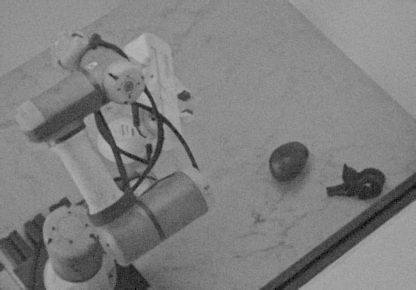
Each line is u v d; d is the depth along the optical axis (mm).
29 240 1962
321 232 1982
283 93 2148
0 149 2066
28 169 2043
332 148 2081
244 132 2097
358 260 1321
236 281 1926
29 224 1935
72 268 1729
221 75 2169
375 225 1299
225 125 2105
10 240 1925
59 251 1681
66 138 1461
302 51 2206
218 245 1964
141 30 2227
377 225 1299
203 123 2106
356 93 2152
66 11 2145
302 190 2029
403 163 2065
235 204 2010
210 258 1950
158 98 1651
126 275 1878
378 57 2104
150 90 1638
